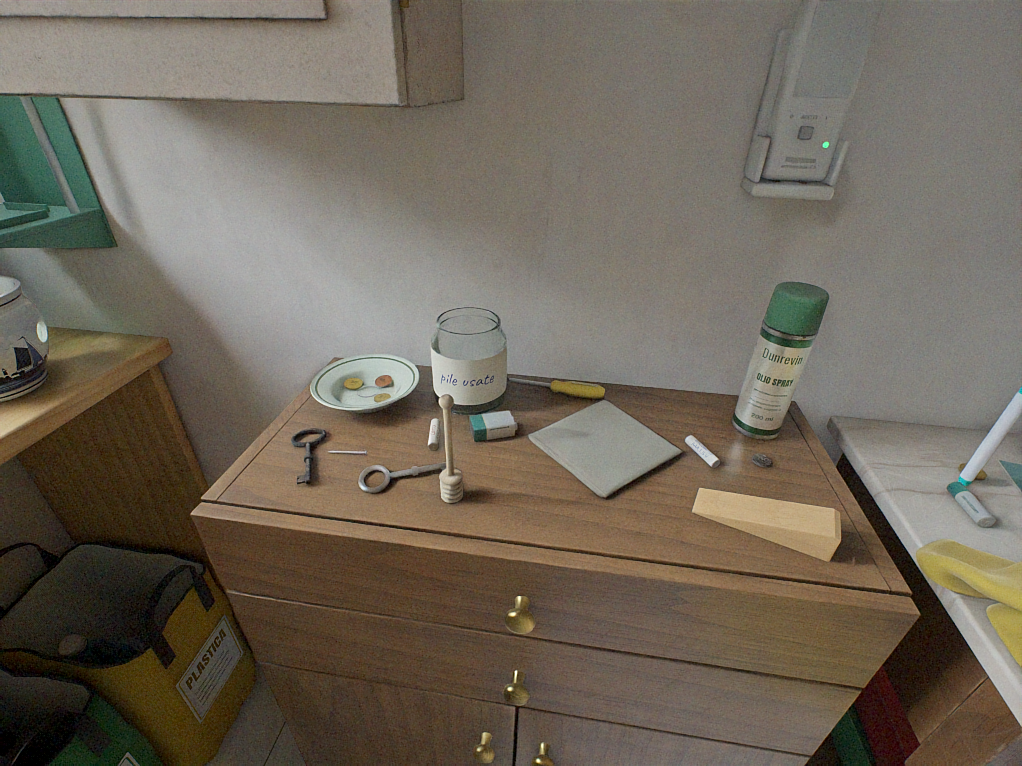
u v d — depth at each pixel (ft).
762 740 1.596
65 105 1.835
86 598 3.182
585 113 1.601
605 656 1.478
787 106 1.394
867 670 1.333
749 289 1.818
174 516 2.897
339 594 1.515
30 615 2.834
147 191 1.967
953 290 1.716
